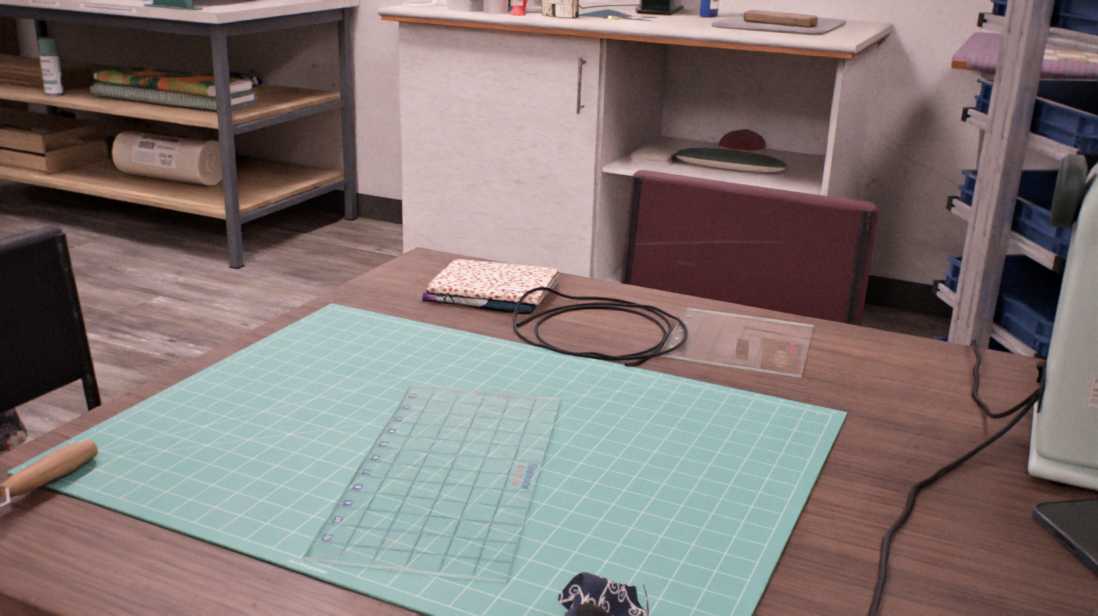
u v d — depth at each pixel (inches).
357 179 167.92
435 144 133.42
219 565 30.84
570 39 121.32
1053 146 72.84
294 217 168.88
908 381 44.12
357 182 168.10
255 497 34.11
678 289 69.16
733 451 37.83
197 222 164.95
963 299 82.00
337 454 36.87
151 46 177.43
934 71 126.78
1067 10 72.16
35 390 53.83
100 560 30.91
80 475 35.09
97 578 30.10
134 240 155.73
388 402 40.74
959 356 46.74
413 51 130.58
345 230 163.12
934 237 132.82
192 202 147.31
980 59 101.10
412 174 136.31
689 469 36.55
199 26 135.17
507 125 128.24
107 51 181.96
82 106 148.25
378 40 158.29
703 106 139.81
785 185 120.05
